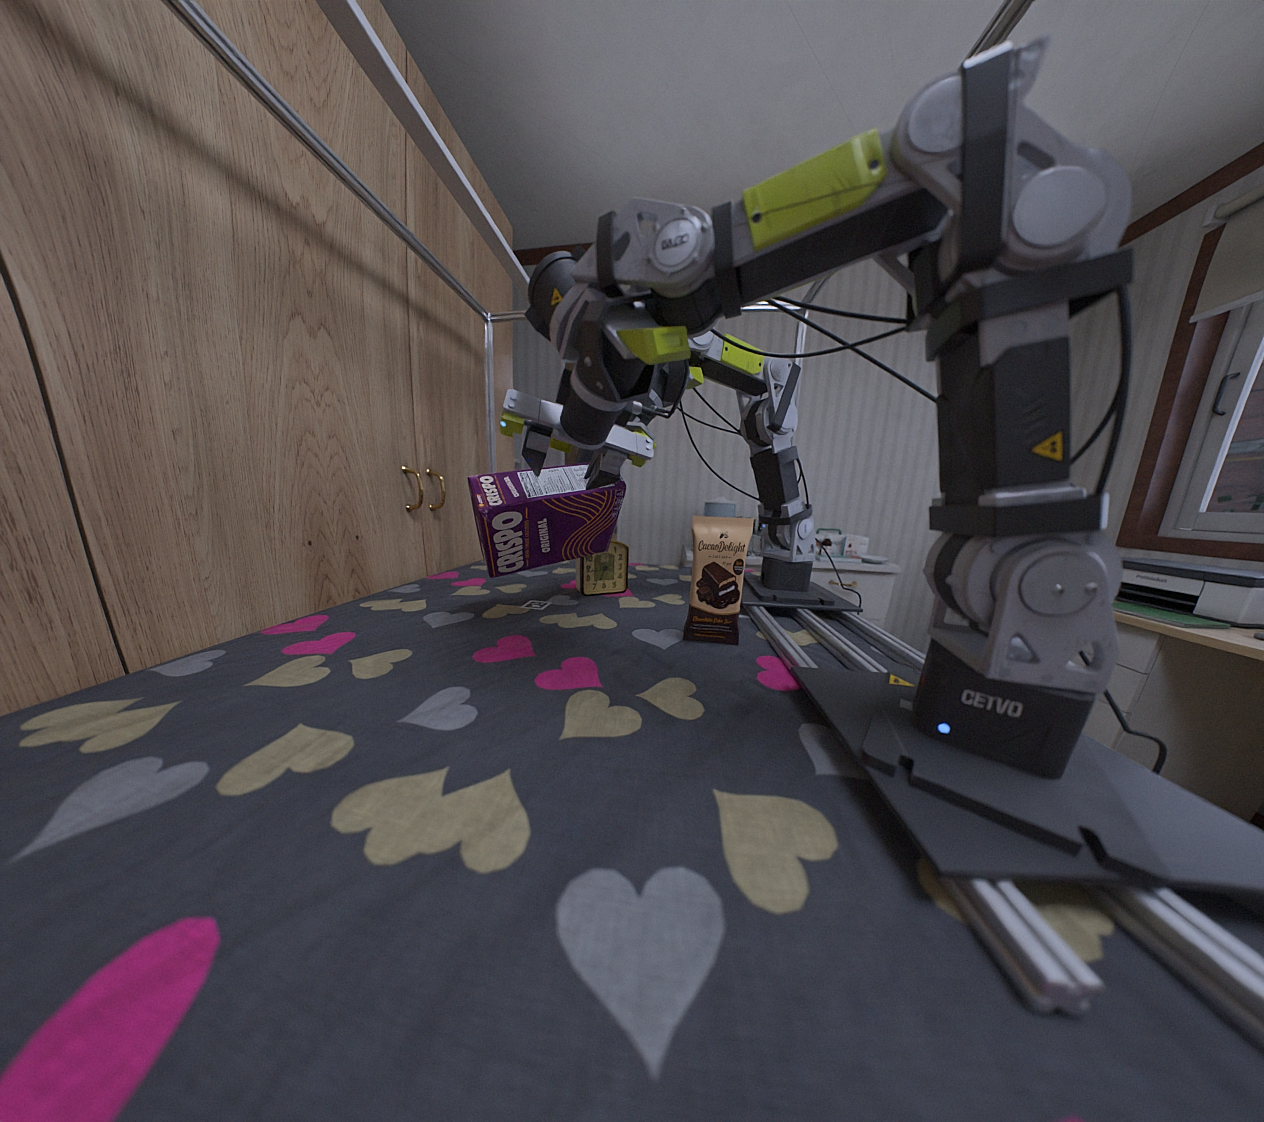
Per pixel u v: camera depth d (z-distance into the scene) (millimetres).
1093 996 99
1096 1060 93
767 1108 87
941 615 245
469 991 112
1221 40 706
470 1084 89
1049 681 174
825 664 394
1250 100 799
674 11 707
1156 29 686
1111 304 1254
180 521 382
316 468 560
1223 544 943
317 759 218
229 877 138
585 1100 88
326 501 583
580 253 250
